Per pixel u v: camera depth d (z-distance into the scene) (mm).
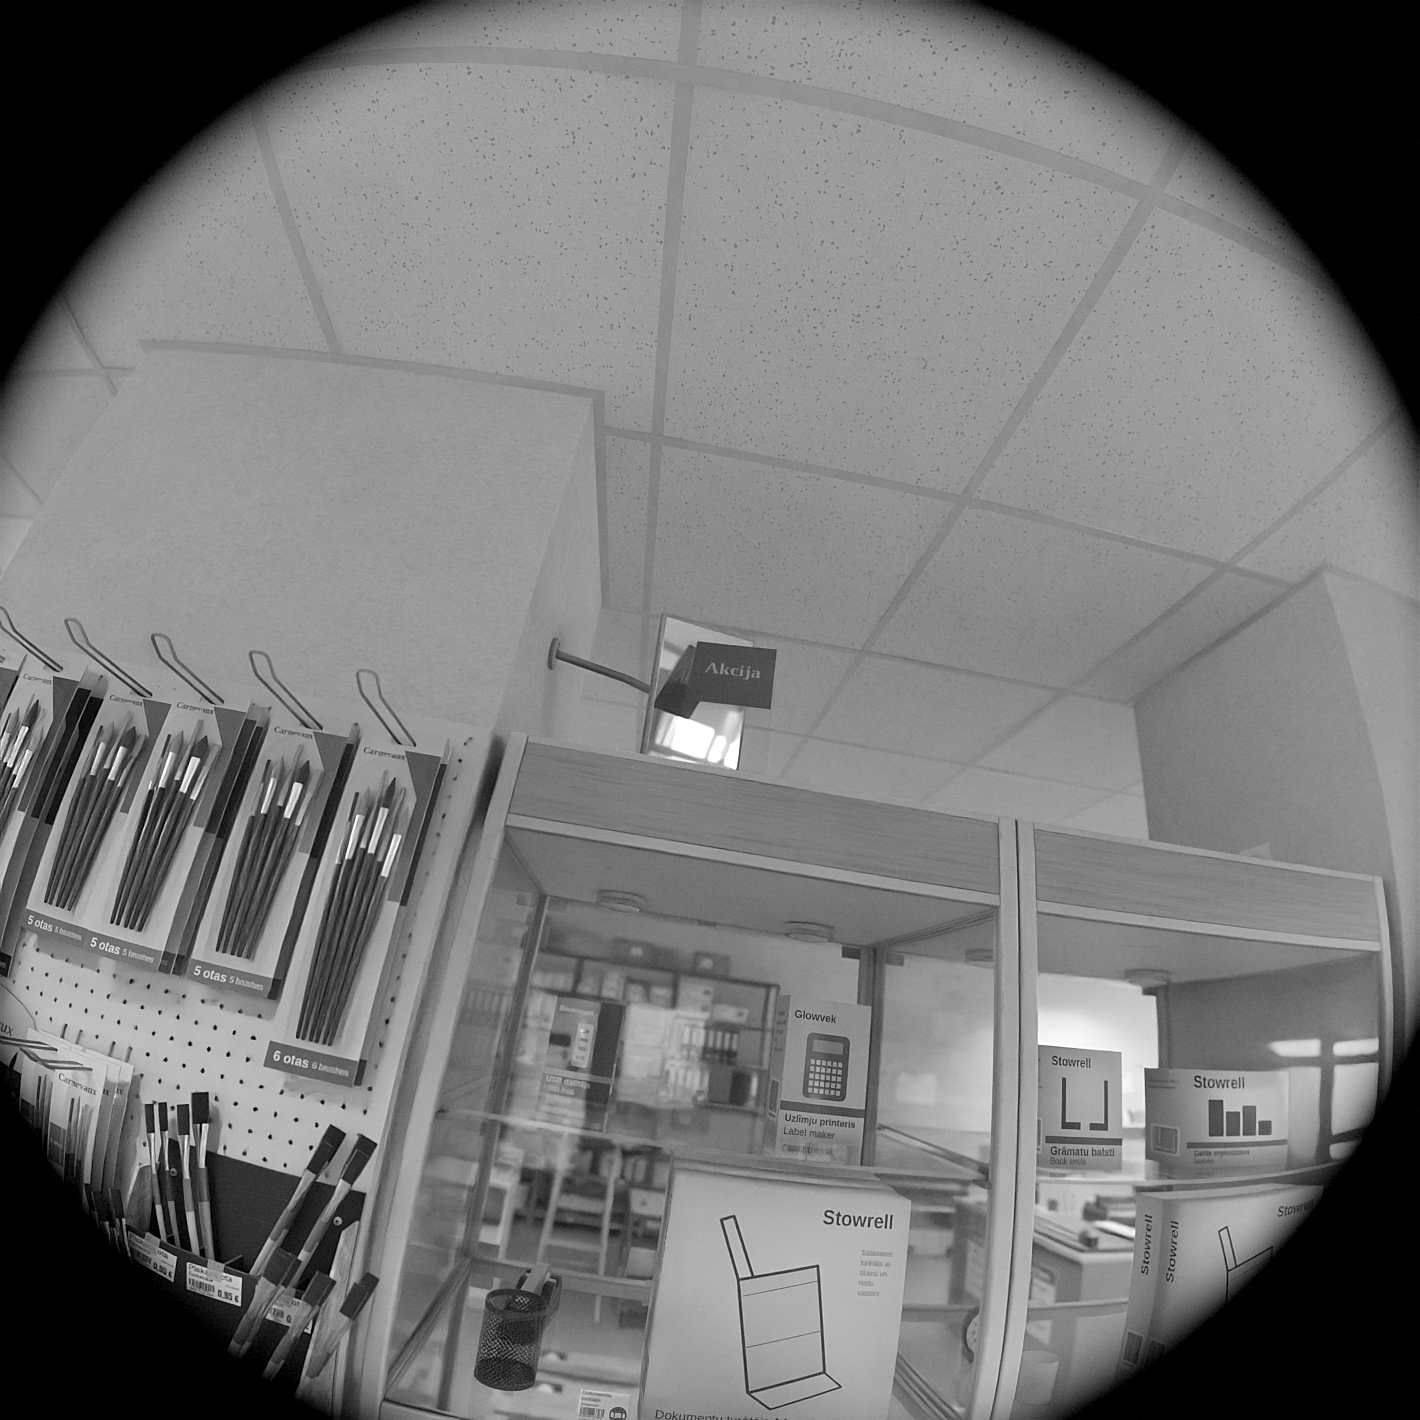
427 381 1159
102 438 1049
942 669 1834
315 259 971
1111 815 2639
